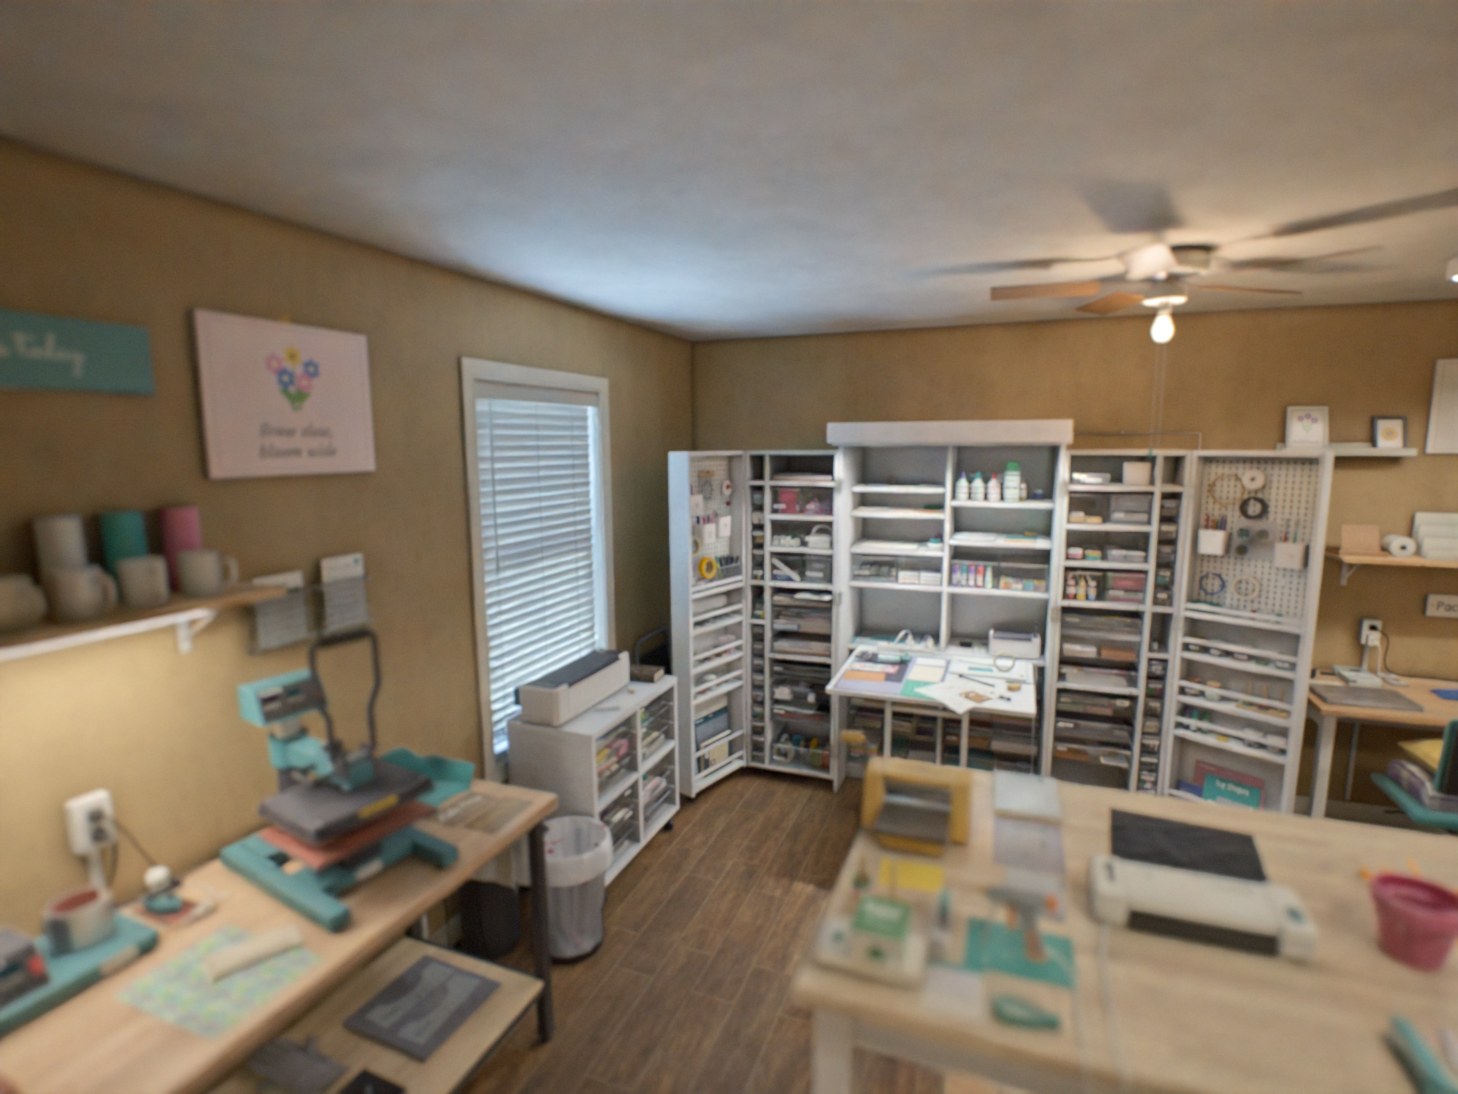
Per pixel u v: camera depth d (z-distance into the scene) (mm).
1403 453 3144
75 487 1536
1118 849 1661
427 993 2132
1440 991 1210
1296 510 2851
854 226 2065
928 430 3244
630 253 2345
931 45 1114
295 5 991
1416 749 2808
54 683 1516
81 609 1393
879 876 1573
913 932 1392
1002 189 1761
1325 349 3276
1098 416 3657
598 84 1232
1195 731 3166
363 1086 1811
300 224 1988
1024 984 1253
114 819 1632
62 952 1399
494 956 2599
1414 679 3266
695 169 1625
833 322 3731
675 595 3572
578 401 3312
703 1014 2348
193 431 1758
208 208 1762
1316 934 1270
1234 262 2477
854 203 1865
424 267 2419
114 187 1572
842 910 1461
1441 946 1233
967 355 3846
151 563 1503
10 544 1436
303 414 2012
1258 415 3406
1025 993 1229
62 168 1482
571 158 1554
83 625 1366
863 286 2868
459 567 2644
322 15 1017
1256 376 3388
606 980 2501
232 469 1834
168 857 1745
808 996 1251
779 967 2560
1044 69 1186
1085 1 998
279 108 1298
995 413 3834
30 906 1488
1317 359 3292
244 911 1617
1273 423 3389
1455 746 2509
